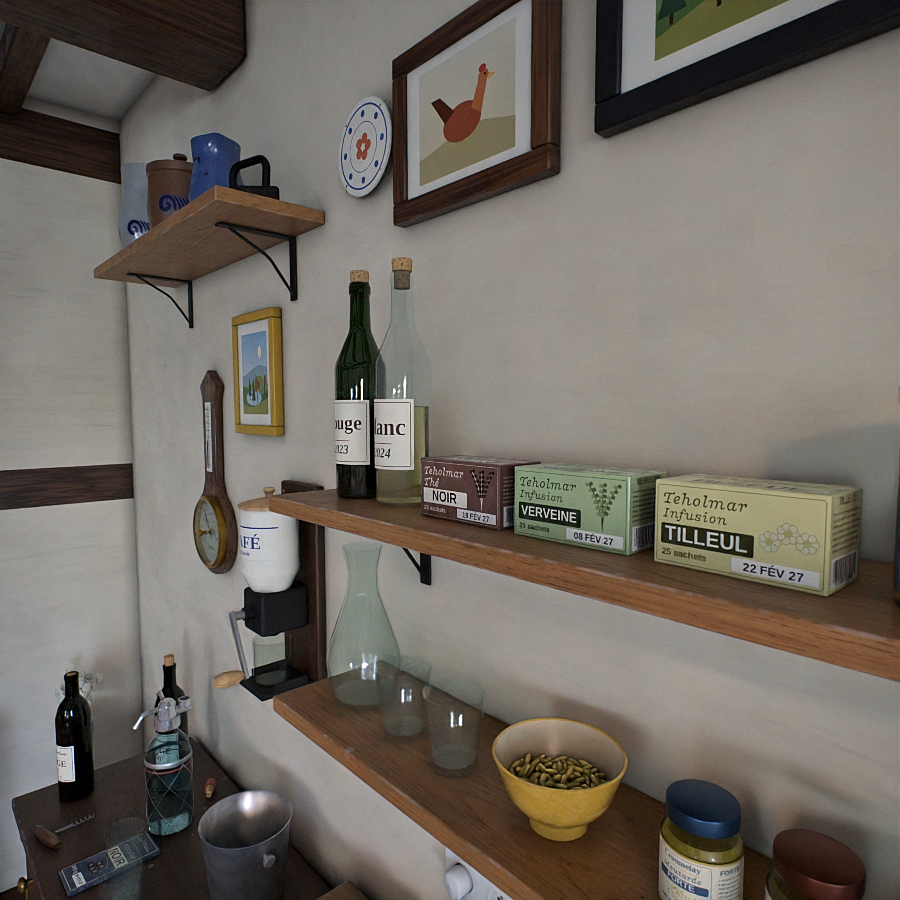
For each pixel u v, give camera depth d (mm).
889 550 504
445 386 897
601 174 687
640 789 689
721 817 496
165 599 1910
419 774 720
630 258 665
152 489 1951
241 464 1440
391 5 945
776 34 526
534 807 586
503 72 763
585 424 719
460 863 914
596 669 725
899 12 464
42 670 1958
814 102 528
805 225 538
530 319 773
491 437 833
